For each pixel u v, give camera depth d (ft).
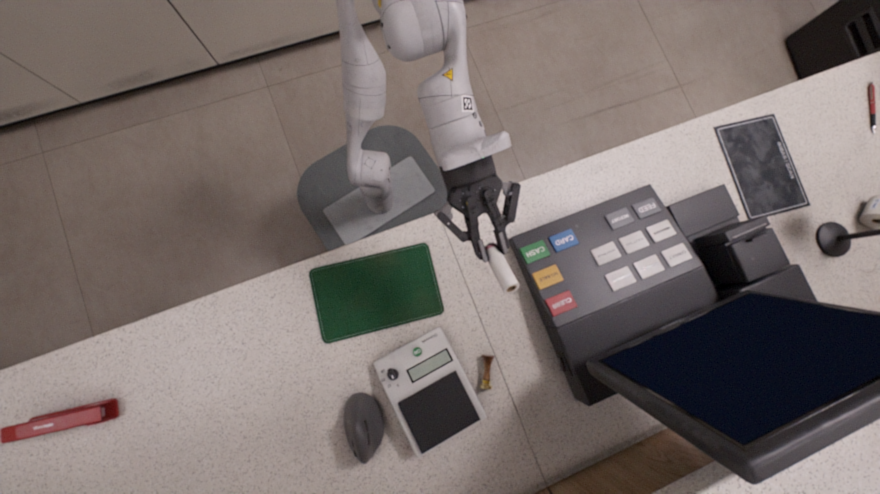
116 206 4.750
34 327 4.457
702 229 2.618
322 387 2.365
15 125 4.792
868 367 1.372
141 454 2.220
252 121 5.073
